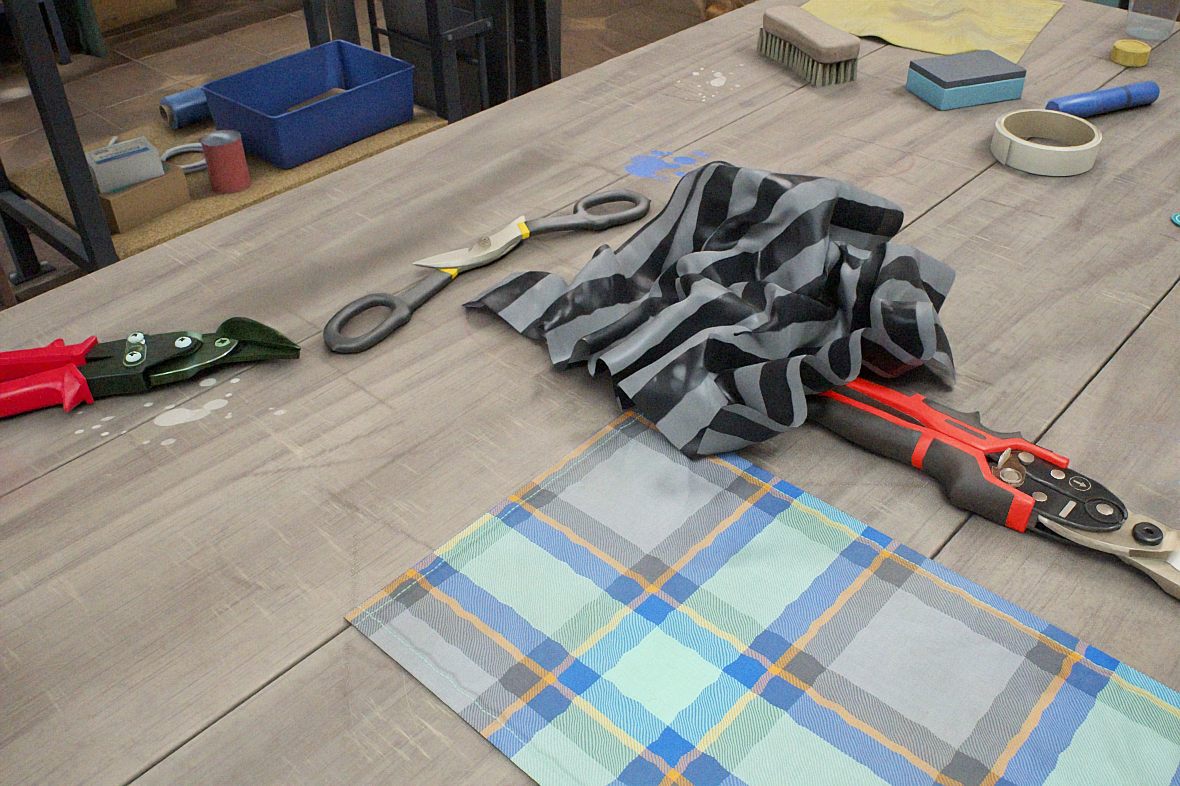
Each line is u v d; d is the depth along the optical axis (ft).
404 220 2.668
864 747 1.435
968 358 2.160
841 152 2.947
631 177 2.839
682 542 1.749
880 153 2.939
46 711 1.504
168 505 1.846
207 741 1.464
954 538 1.755
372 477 1.898
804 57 3.376
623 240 2.567
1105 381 2.091
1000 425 1.988
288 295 2.387
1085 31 3.738
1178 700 1.483
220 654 1.585
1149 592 1.651
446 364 2.170
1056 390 2.071
